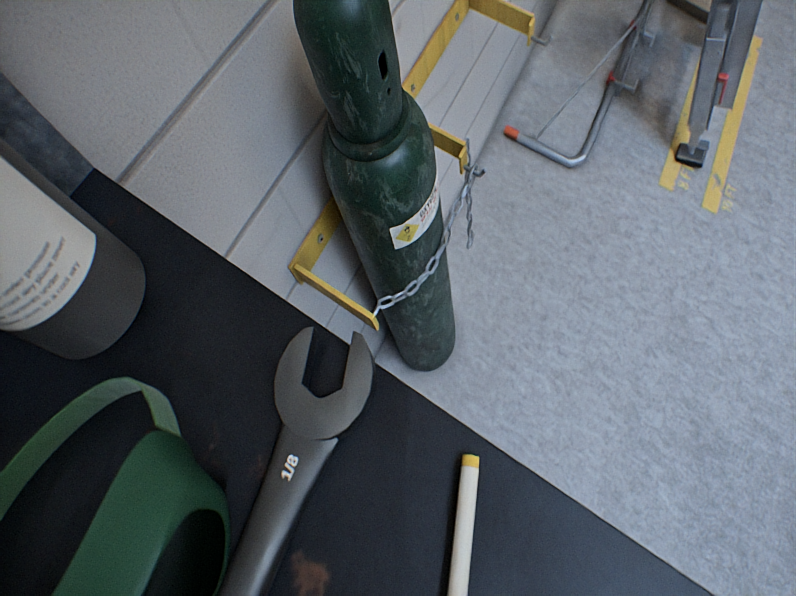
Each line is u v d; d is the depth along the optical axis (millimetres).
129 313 305
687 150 1404
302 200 677
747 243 1322
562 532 269
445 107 1055
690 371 1186
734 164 1423
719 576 1019
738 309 1249
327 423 277
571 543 267
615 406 1153
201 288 324
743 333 1224
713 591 1008
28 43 317
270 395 297
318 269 786
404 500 275
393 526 270
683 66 1569
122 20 371
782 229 1340
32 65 324
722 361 1196
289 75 565
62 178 342
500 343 1211
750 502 1074
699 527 1054
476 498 276
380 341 1189
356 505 274
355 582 260
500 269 1289
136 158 422
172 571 216
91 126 377
